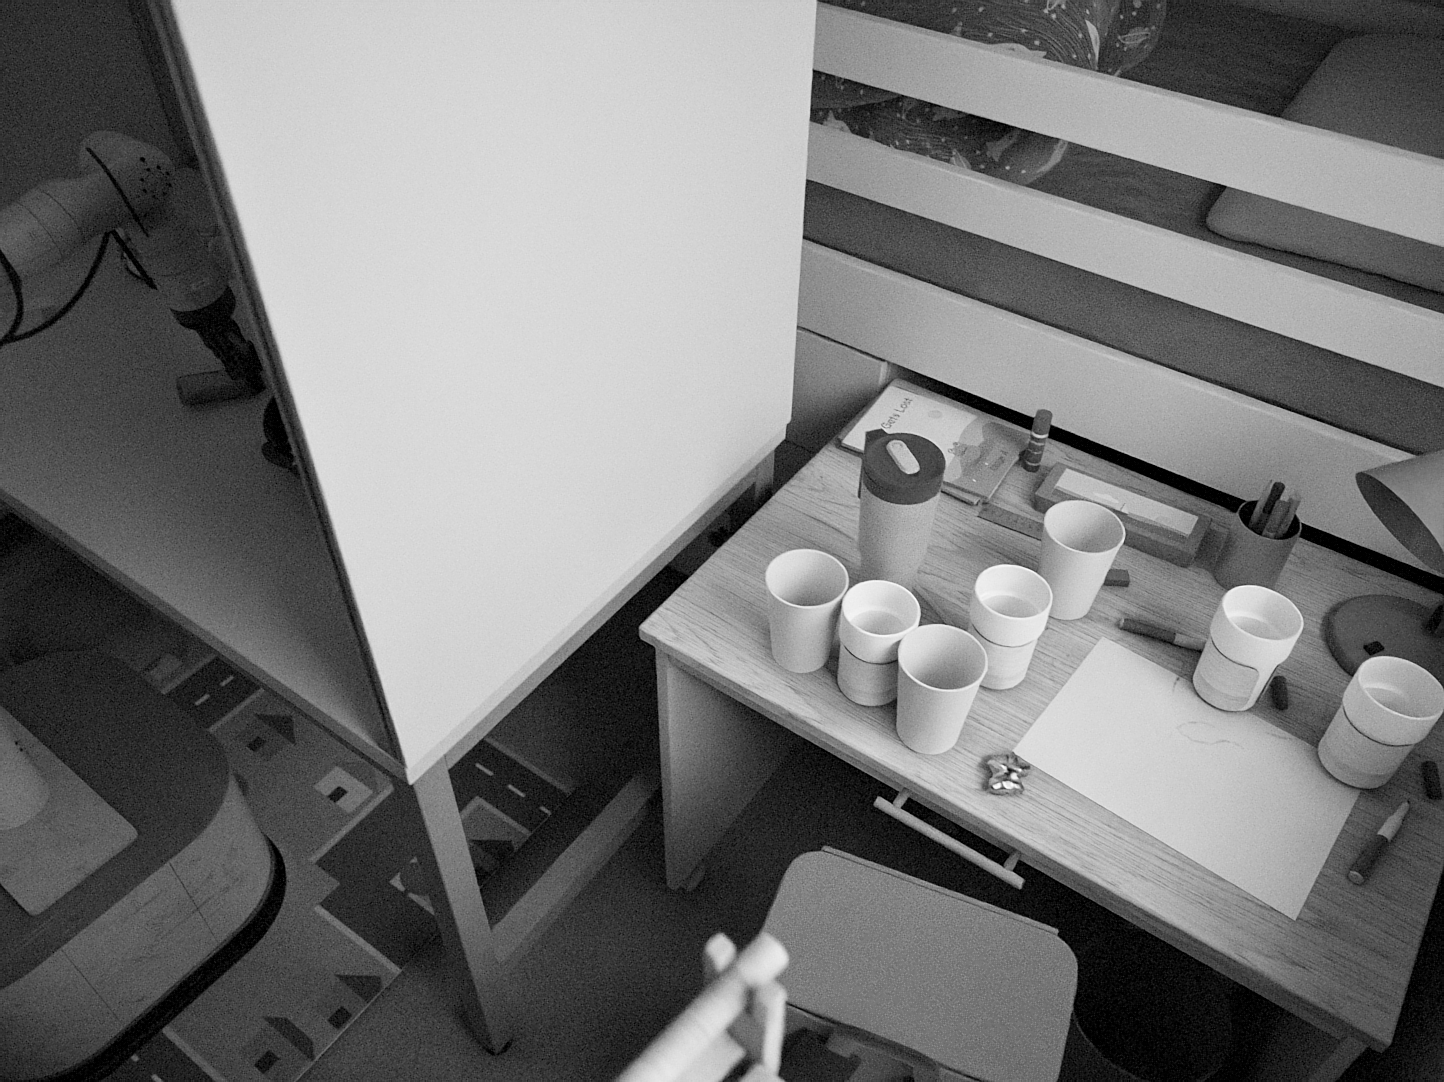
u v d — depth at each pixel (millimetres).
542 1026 1667
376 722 1157
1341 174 1164
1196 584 1391
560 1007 1687
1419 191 1131
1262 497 1312
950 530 1456
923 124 1473
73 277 1749
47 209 1204
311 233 762
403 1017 1675
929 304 1550
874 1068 996
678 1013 1682
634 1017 1678
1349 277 1340
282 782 1955
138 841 1530
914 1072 945
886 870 1071
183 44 642
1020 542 1441
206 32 647
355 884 1820
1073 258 1388
